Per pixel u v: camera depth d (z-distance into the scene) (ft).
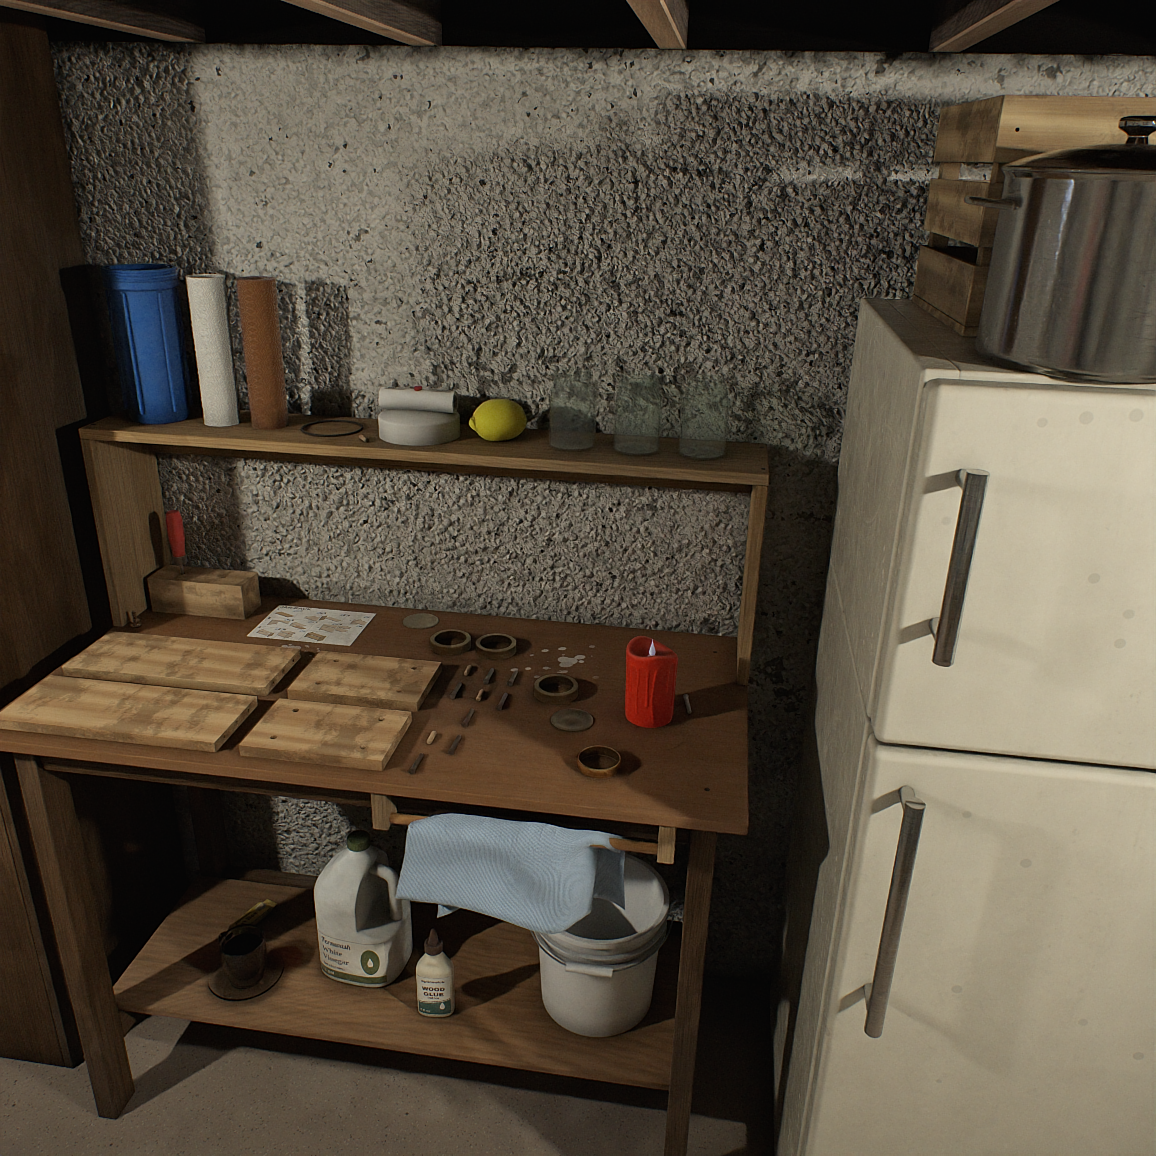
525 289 5.604
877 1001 3.899
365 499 6.225
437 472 6.084
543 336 5.682
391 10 4.504
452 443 5.492
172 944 6.486
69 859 5.416
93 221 5.818
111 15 4.626
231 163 5.570
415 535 6.269
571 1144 6.023
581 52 5.079
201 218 5.716
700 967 4.938
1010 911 3.879
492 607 6.396
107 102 5.540
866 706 3.907
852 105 4.995
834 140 5.061
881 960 3.828
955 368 3.370
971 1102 4.284
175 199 5.697
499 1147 5.993
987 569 3.365
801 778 6.050
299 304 5.834
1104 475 3.188
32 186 5.396
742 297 5.436
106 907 6.640
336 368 5.954
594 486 5.972
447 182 5.430
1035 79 4.839
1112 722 3.511
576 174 5.312
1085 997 3.983
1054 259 3.174
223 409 5.672
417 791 4.617
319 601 6.484
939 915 3.936
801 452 5.696
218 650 5.691
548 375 5.771
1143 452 3.143
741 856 6.824
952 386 3.177
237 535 6.459
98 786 6.440
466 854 4.701
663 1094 6.361
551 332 5.668
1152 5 4.738
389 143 5.398
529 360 5.753
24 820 5.751
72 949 5.566
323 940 6.128
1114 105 3.636
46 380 5.633
